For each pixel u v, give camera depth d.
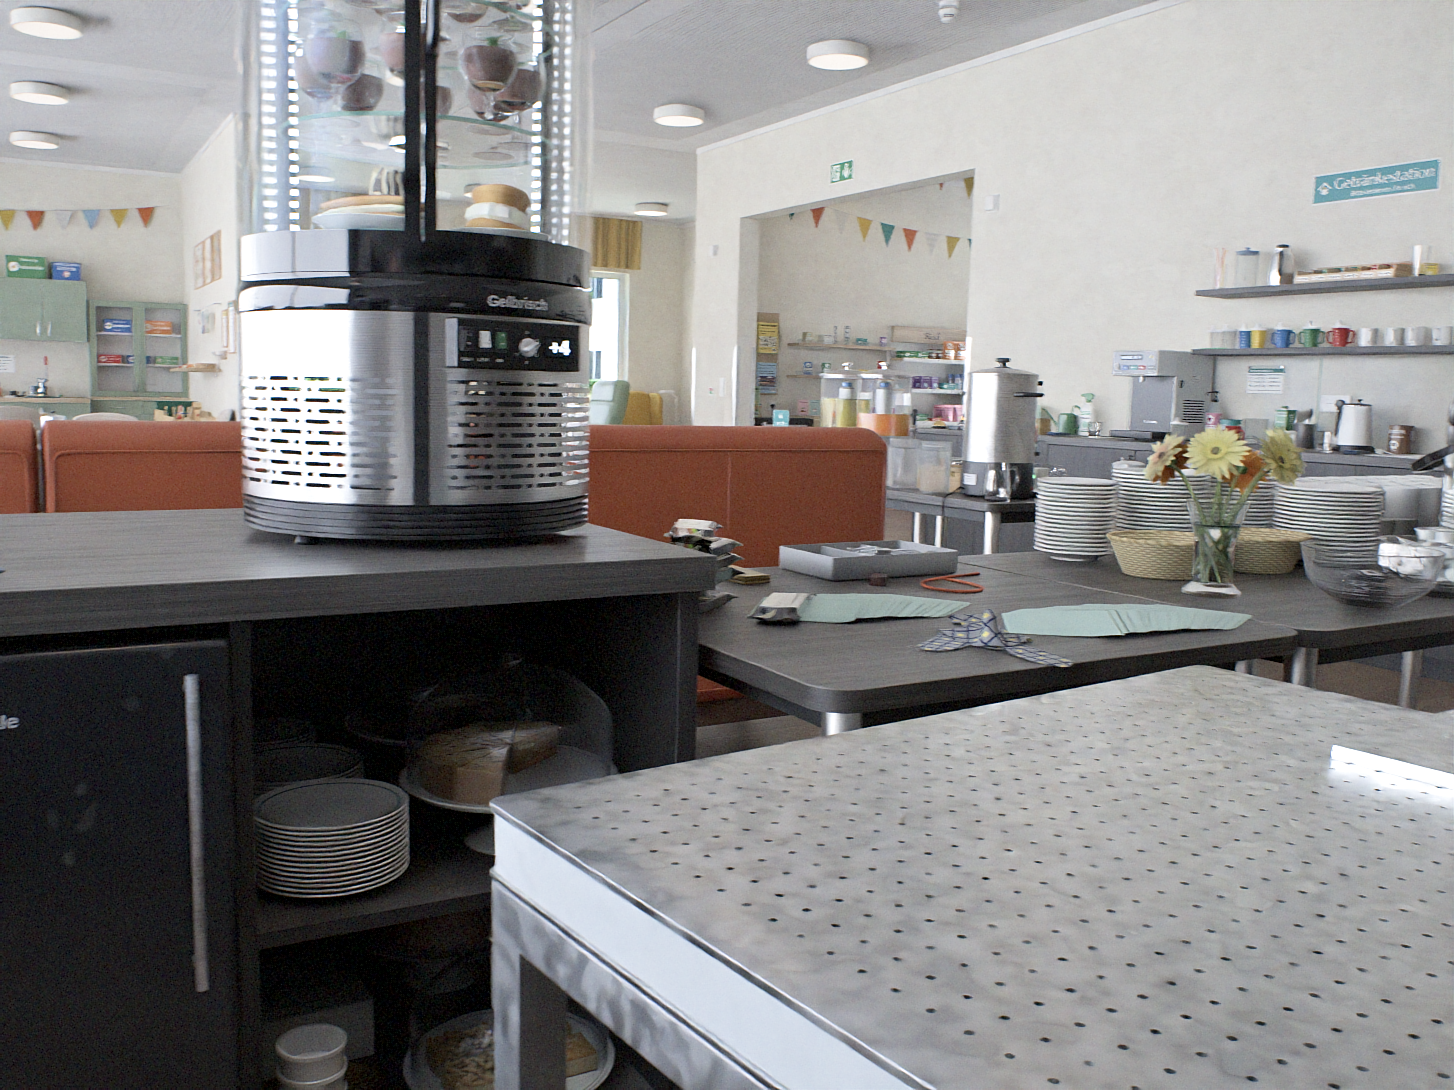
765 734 3.952
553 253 1.596
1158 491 2.677
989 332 7.959
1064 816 0.884
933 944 0.671
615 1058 1.784
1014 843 0.827
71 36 7.514
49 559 1.393
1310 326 5.795
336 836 1.488
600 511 3.081
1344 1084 0.537
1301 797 0.938
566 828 0.835
